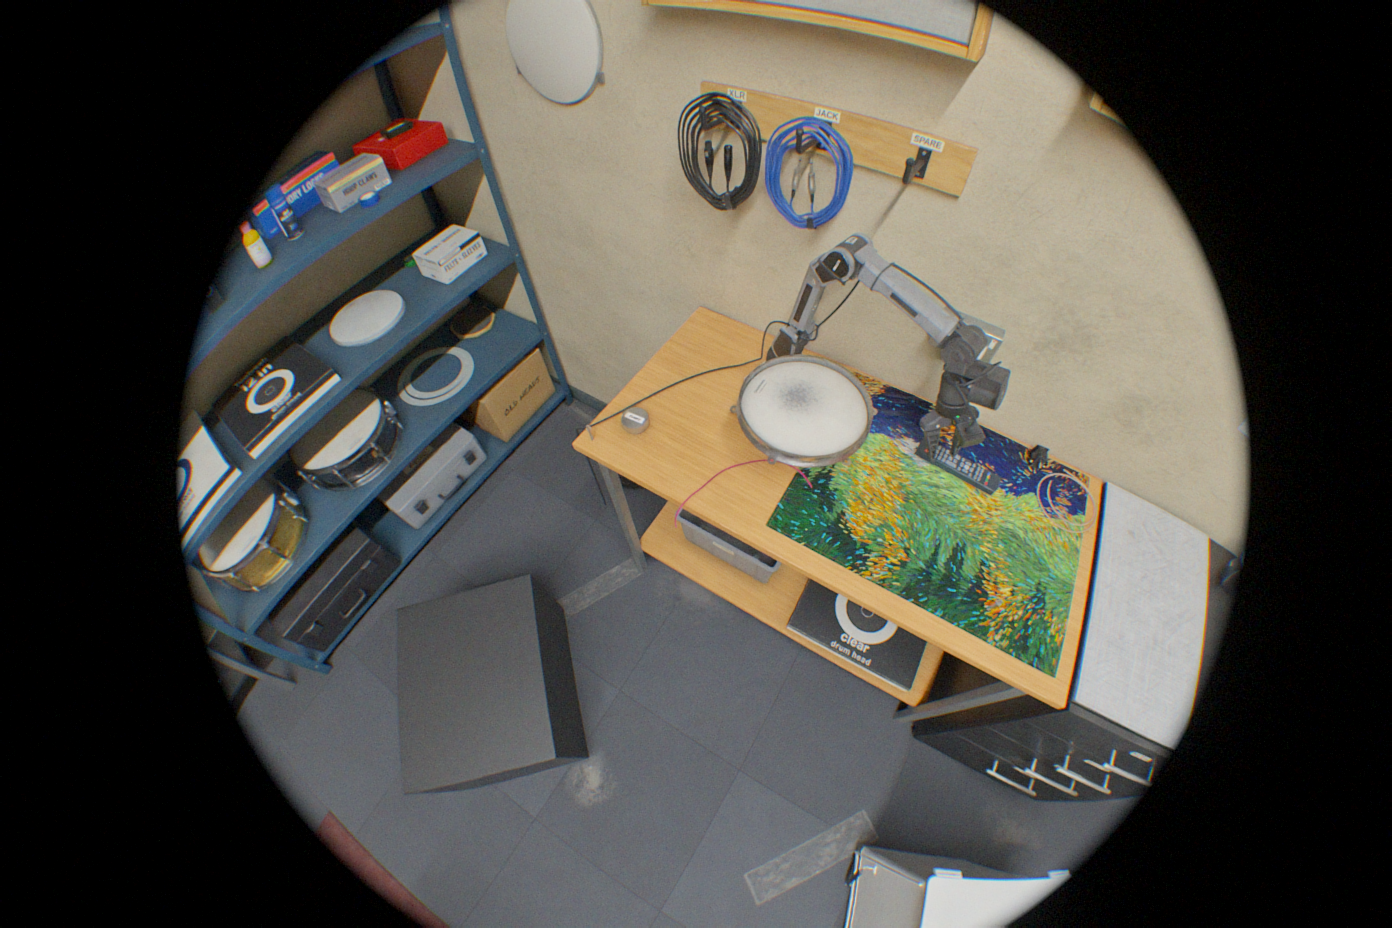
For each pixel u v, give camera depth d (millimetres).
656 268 1411
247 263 1042
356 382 1320
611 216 1343
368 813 1389
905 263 996
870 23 617
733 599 1633
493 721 1236
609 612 1805
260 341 1359
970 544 990
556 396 2261
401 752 1179
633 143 1115
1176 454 932
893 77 736
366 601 1697
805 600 1584
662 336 1644
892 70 728
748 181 942
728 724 1596
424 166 1259
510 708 1257
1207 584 921
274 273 996
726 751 1550
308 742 1496
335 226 1095
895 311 1098
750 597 1637
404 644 1341
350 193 1129
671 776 1506
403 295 1516
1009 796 1445
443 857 1339
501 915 1255
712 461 1104
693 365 1271
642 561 1805
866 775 1503
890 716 1604
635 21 868
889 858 1178
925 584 943
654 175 1159
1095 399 969
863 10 610
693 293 1409
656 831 1416
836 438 906
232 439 1190
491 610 1406
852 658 1482
